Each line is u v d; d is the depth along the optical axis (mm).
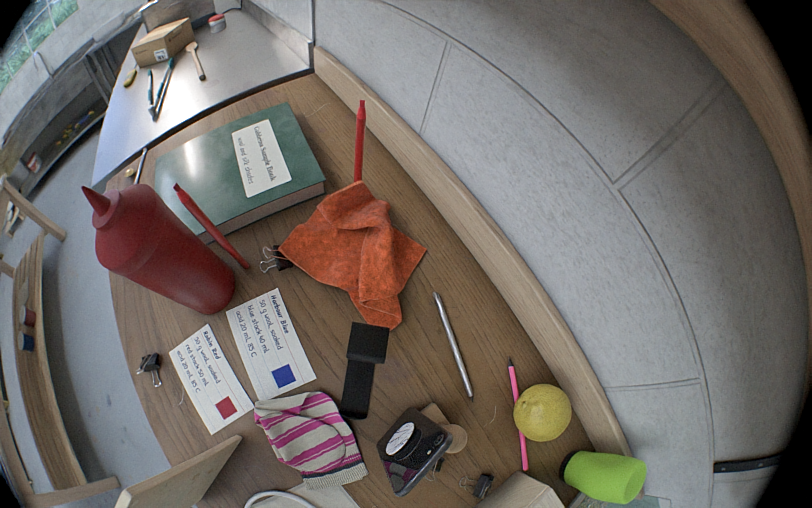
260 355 298
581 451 272
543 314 303
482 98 244
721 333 98
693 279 123
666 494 146
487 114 251
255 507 220
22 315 484
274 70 507
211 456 177
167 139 402
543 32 144
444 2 195
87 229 1127
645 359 192
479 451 285
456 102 277
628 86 114
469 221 351
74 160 1303
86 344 882
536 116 203
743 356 71
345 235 362
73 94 861
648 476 192
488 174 300
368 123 443
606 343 242
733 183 66
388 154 436
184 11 518
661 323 165
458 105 278
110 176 369
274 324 314
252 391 281
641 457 208
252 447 254
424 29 241
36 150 940
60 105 792
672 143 105
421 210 402
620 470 176
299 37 472
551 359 323
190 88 468
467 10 183
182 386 264
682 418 143
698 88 63
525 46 167
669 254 142
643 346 192
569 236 239
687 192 109
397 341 328
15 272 609
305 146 379
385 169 423
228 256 338
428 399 306
